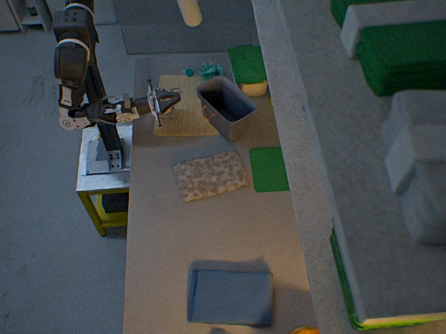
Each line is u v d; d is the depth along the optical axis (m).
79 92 1.426
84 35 1.410
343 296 0.752
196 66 1.774
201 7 2.860
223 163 1.462
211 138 1.553
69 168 2.558
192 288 1.215
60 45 1.372
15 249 2.254
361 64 0.541
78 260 2.224
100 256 2.238
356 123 0.492
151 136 1.555
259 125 1.593
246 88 1.627
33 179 2.509
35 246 2.265
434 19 0.527
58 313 2.066
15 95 2.899
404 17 0.527
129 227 1.341
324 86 0.526
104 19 3.305
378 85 0.510
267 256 1.292
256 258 1.288
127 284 1.236
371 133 0.484
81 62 1.333
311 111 0.502
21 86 2.949
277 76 1.083
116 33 3.294
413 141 0.400
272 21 1.213
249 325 1.170
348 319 0.737
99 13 3.258
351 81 0.532
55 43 3.216
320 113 0.500
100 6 3.209
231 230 1.341
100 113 1.428
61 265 2.207
